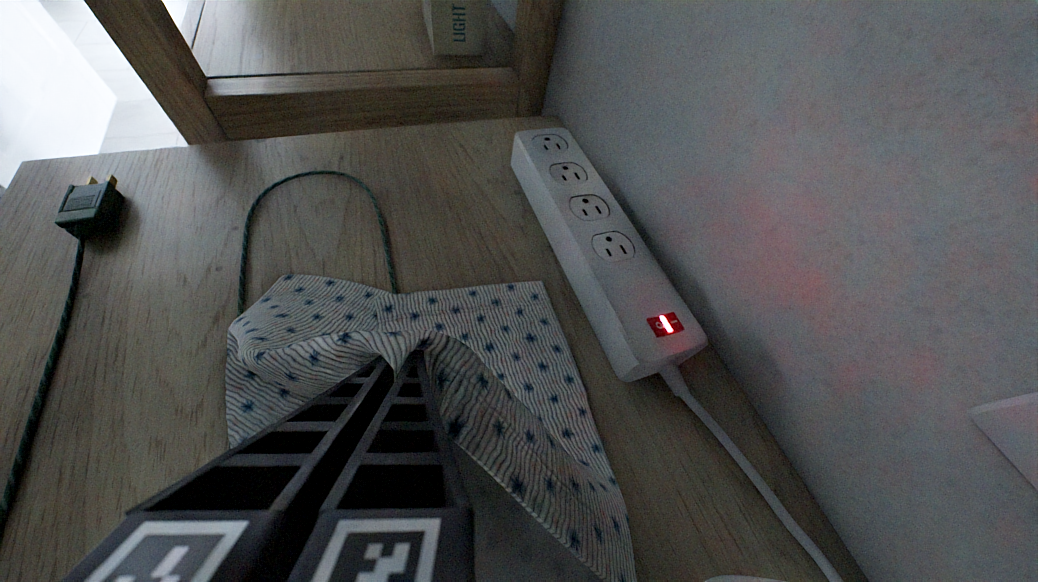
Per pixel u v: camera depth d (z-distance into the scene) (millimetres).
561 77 400
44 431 185
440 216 306
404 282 265
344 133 350
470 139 371
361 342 130
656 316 228
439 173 336
